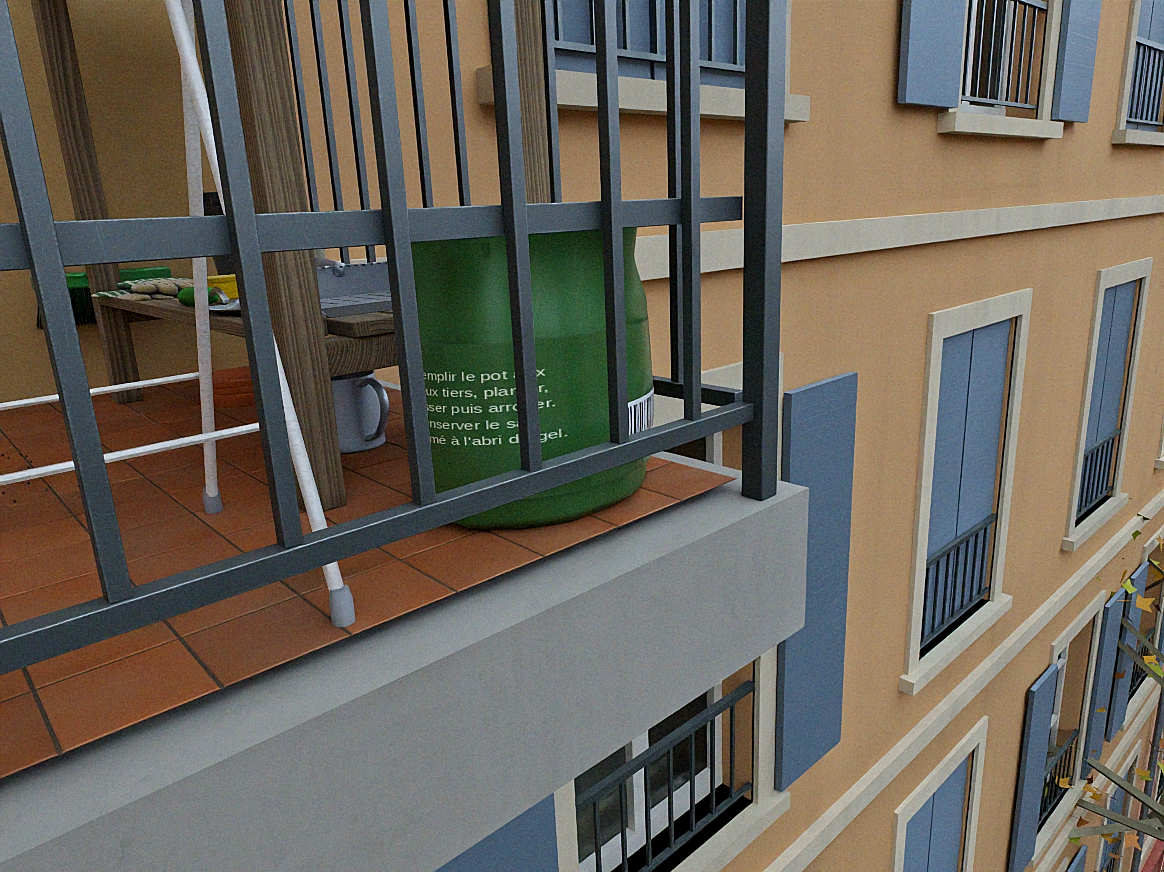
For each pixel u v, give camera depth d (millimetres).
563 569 767
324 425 886
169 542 837
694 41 740
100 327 1484
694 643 848
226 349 1832
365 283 1193
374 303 1016
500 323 753
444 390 771
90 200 1424
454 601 713
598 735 766
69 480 1062
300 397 862
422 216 596
